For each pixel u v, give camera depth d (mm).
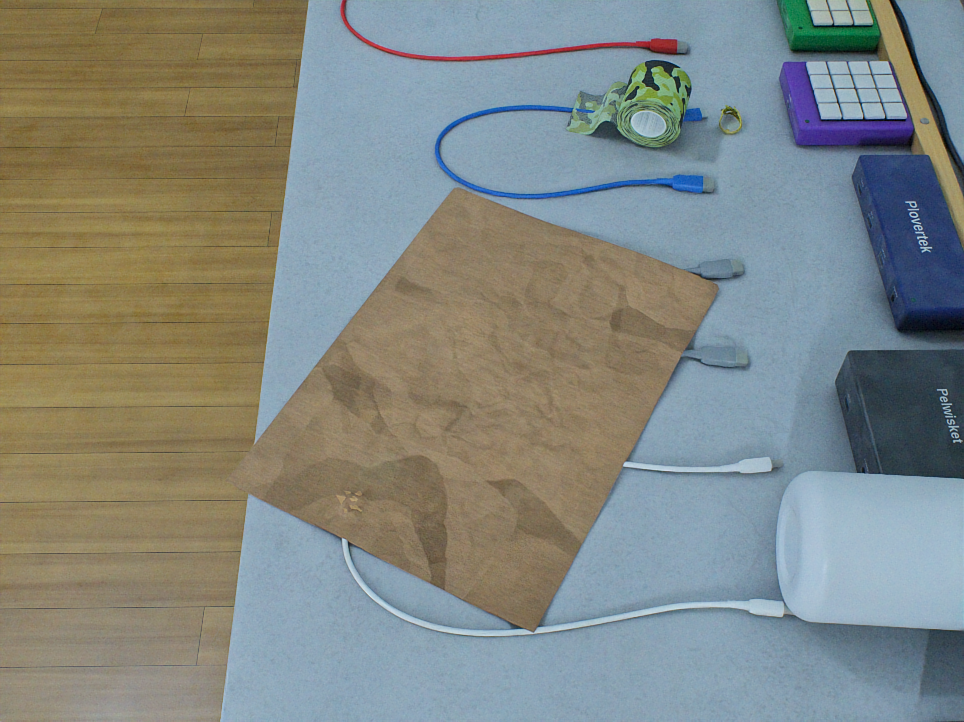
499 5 1132
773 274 923
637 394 847
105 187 2046
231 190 2044
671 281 911
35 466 1696
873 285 917
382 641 732
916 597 680
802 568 689
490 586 755
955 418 790
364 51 1088
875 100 1008
